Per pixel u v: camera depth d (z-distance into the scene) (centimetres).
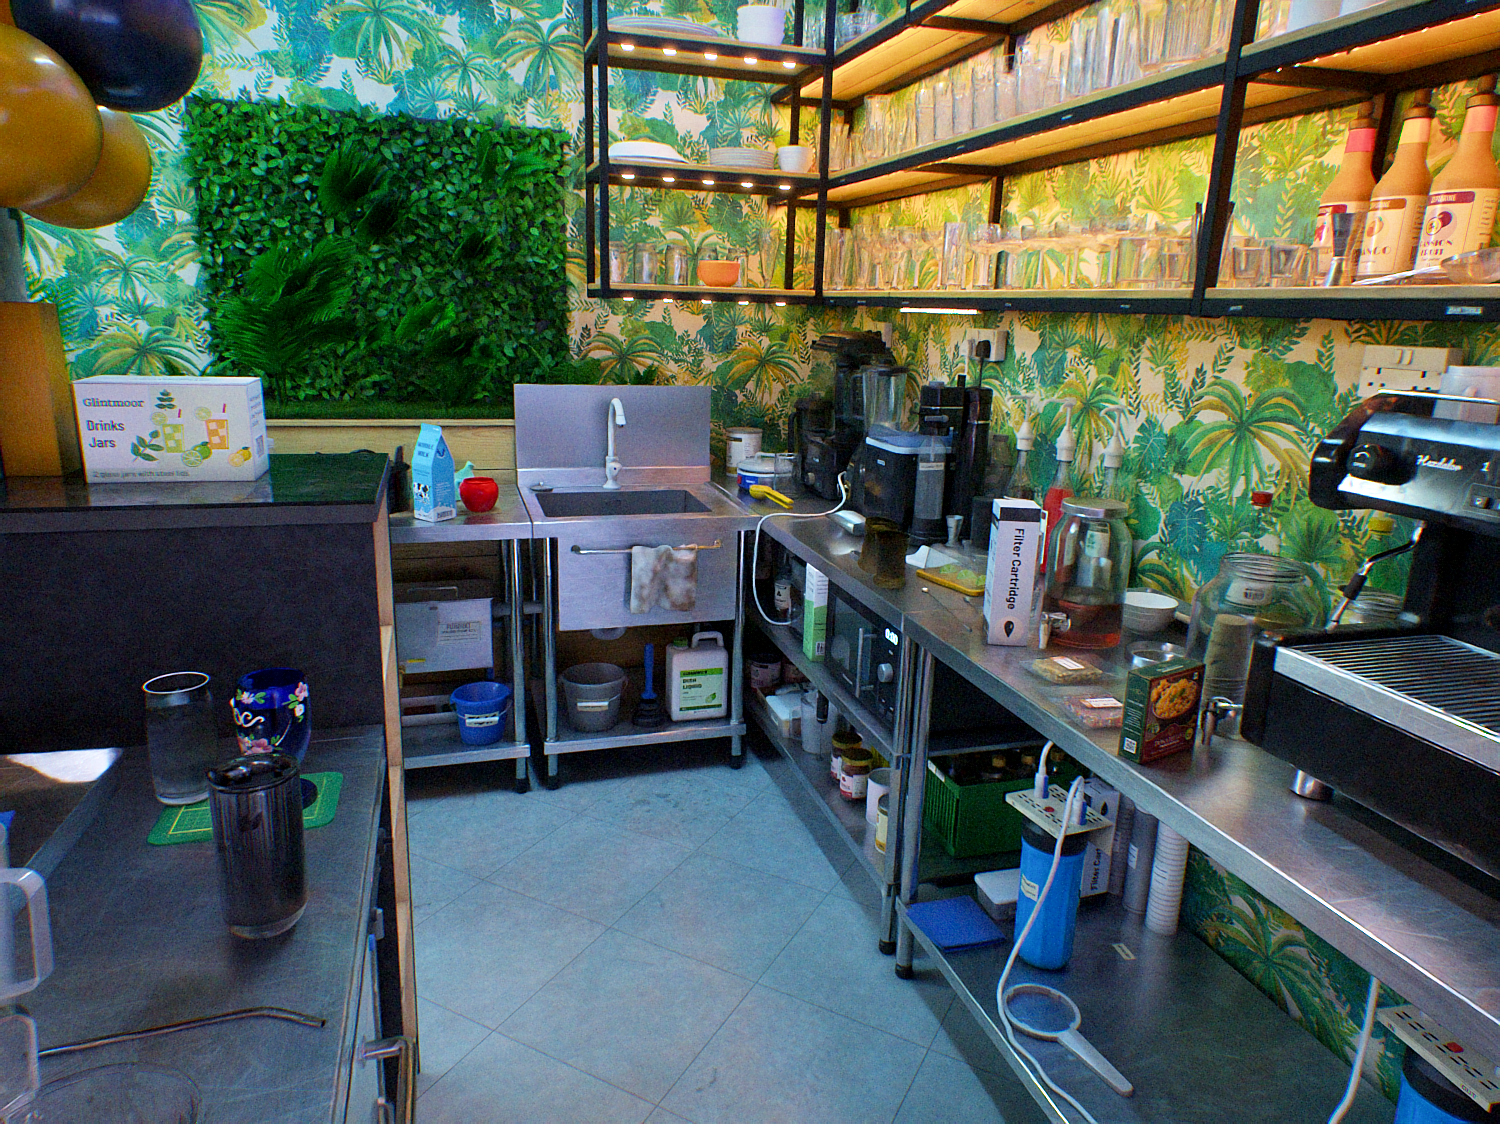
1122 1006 191.8
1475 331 155.6
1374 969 105.6
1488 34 141.0
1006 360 281.8
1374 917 108.6
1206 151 206.8
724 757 332.3
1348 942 108.4
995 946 208.1
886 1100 192.0
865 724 236.9
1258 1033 186.3
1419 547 138.0
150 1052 77.5
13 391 133.7
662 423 348.8
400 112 328.4
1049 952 199.3
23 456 135.8
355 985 88.1
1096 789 219.3
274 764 90.1
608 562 292.2
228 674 129.4
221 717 130.5
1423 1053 137.2
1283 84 160.0
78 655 123.8
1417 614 138.7
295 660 131.4
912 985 224.3
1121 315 233.9
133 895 97.0
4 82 104.9
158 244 322.9
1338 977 185.1
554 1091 191.7
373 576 131.6
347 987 85.0
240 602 127.7
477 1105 188.1
